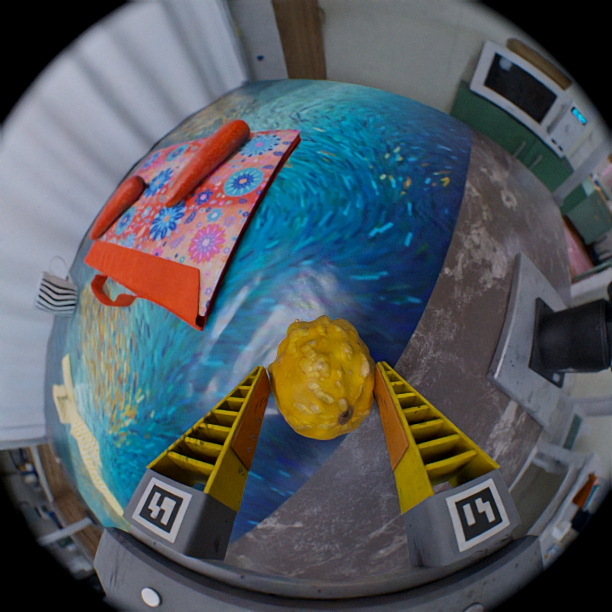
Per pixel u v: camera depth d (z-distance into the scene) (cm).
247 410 7.3
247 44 22.8
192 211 18.1
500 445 10.3
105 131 15.9
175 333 16.7
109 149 20.2
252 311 16.1
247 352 15.5
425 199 16.5
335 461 12.9
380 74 55.7
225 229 16.8
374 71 55.2
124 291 19.1
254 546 10.9
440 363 13.4
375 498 11.5
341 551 9.9
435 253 15.2
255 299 16.3
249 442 6.9
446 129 19.1
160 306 17.6
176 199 17.2
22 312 13.2
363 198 17.2
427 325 14.2
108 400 16.4
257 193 17.4
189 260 16.6
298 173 18.9
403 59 38.4
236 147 18.8
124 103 14.5
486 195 15.9
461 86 26.6
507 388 10.6
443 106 54.8
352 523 11.0
